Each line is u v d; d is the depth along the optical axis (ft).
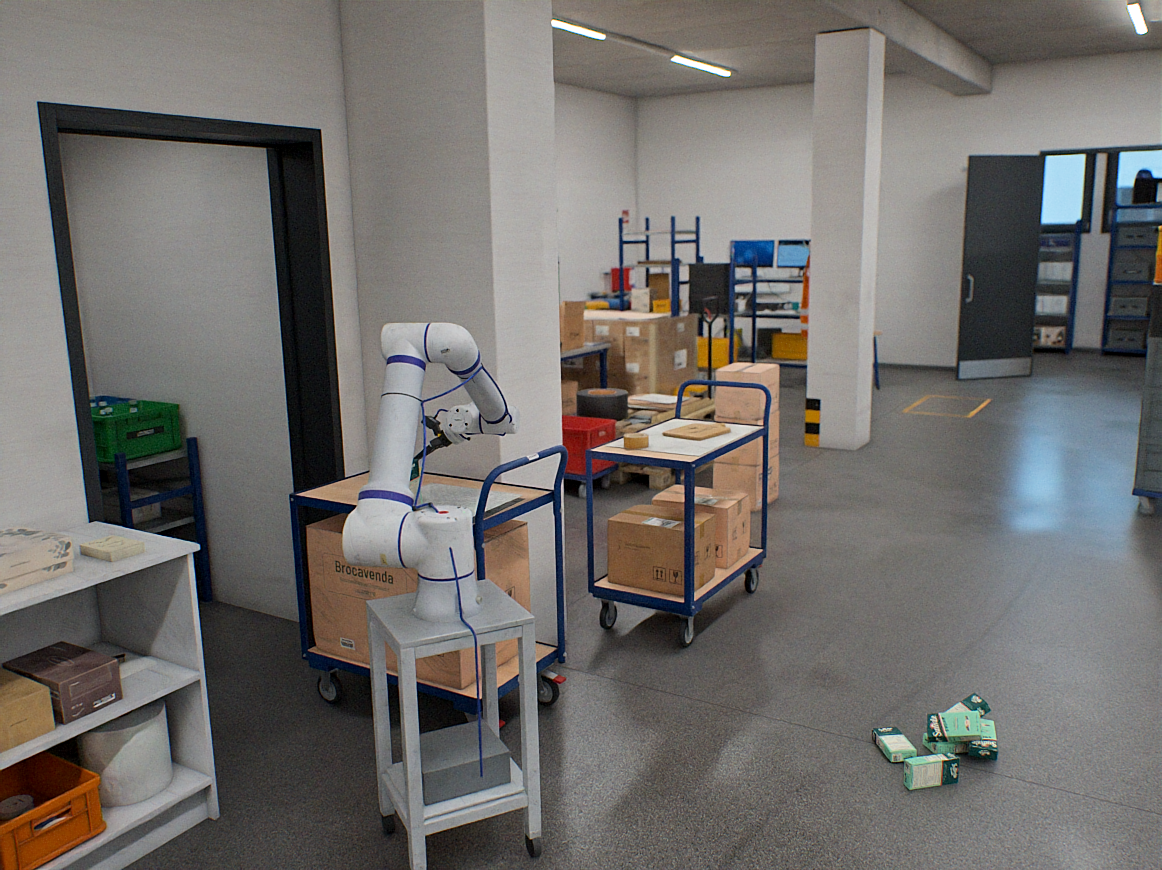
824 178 25.732
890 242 40.686
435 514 9.123
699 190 44.584
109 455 15.043
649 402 25.401
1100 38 32.552
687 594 13.947
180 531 16.718
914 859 9.469
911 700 12.621
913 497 21.938
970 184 36.509
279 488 15.231
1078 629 14.706
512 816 10.290
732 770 11.079
